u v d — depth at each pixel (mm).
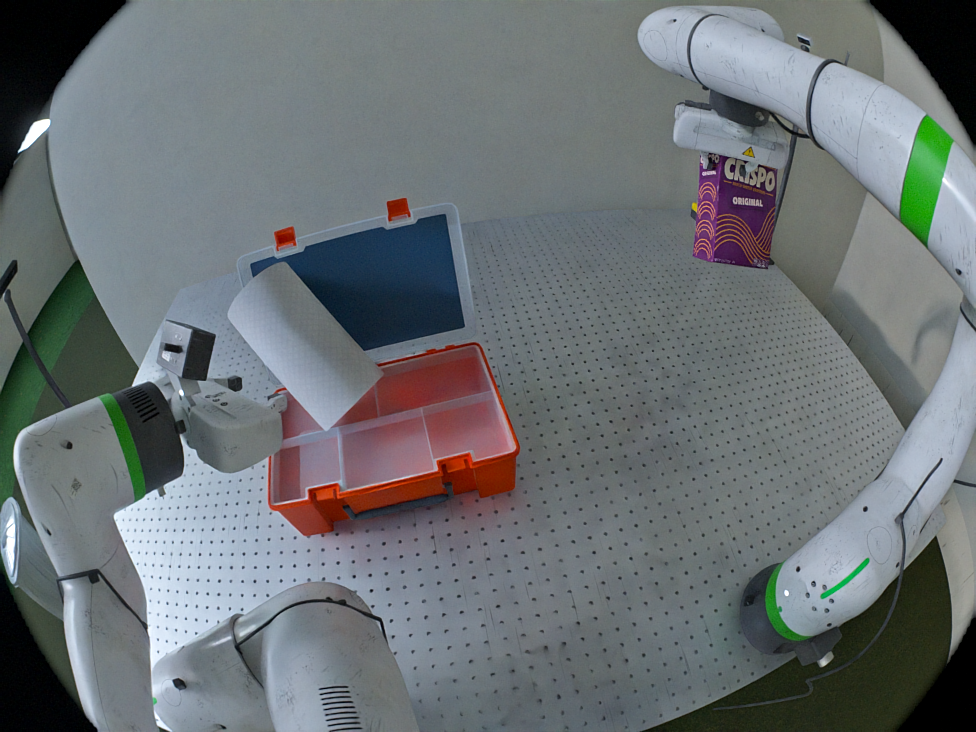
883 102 153
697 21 293
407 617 541
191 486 678
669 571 567
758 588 492
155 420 290
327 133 997
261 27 694
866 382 784
